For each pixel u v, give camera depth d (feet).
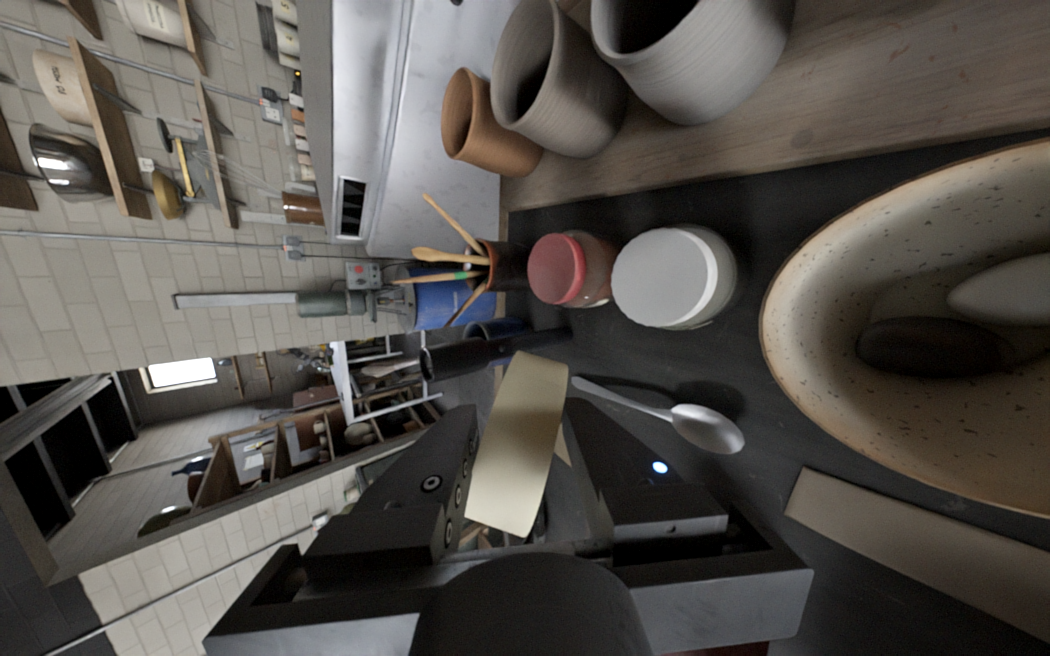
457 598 0.179
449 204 2.285
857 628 0.632
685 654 0.672
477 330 1.404
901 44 0.465
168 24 3.278
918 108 0.460
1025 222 0.395
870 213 0.424
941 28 0.436
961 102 0.431
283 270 4.885
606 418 0.441
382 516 0.261
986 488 0.370
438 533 0.256
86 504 7.242
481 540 5.117
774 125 0.595
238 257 4.480
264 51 4.184
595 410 0.465
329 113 1.564
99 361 3.808
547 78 0.635
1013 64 0.398
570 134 0.792
